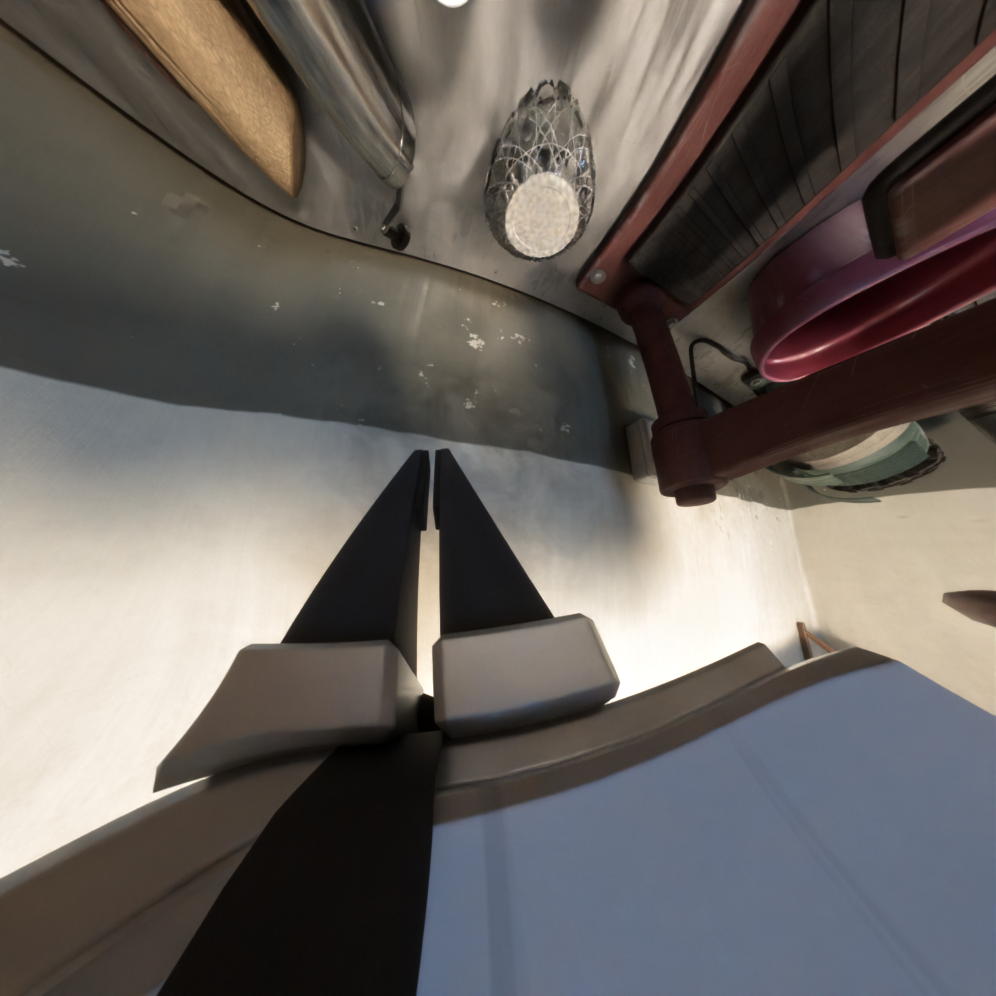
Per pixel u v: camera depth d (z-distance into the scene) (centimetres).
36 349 13.7
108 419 13.8
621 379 37.9
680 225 20.0
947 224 12.7
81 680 11.4
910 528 42.3
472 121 16.4
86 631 11.7
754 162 16.8
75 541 12.2
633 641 26.8
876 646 44.2
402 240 22.6
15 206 15.3
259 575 15.5
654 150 17.7
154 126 18.1
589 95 15.7
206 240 18.7
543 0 13.9
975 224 16.4
